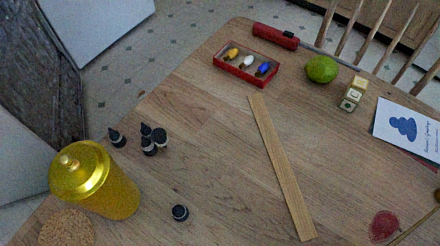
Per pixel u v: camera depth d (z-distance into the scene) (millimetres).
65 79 1222
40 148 851
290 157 428
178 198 394
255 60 528
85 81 1494
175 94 489
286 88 497
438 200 387
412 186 404
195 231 371
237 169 417
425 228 371
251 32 576
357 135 449
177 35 1681
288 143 440
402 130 451
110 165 278
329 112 472
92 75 1516
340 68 526
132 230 371
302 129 454
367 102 485
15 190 1024
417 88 654
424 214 381
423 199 393
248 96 483
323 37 714
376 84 508
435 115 474
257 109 469
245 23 591
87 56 1479
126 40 1664
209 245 362
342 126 457
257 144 439
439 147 435
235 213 384
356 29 1741
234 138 444
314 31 1717
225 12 1805
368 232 370
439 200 385
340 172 416
